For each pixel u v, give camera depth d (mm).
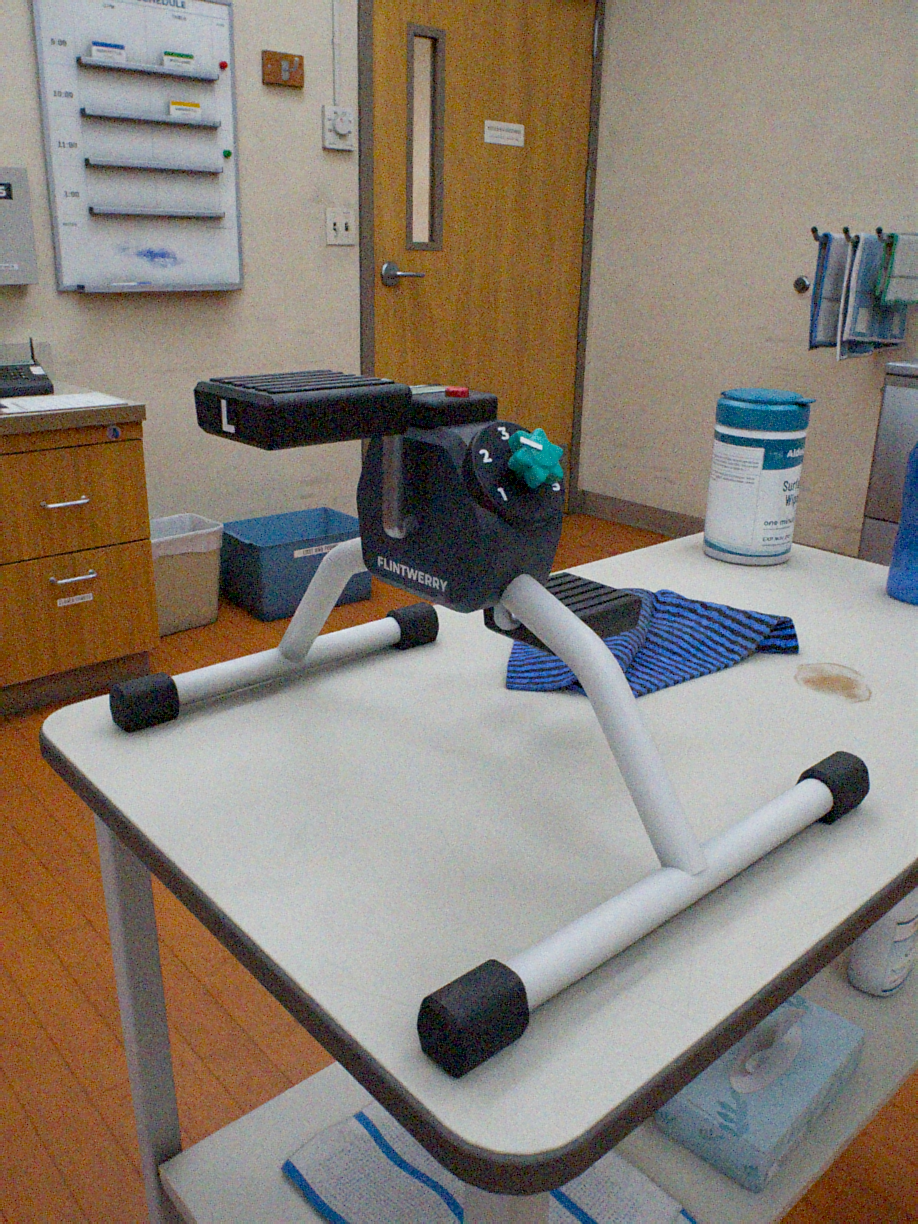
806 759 723
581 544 3940
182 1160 890
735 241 3588
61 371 2767
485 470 566
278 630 2985
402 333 3514
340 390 510
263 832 619
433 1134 416
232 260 3002
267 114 2964
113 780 676
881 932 1079
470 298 3678
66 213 2645
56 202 2620
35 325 2687
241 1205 848
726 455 1158
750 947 523
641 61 3717
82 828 1943
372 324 3412
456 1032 424
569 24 3636
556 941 480
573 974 474
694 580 1123
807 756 728
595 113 3837
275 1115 941
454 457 575
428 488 597
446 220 3507
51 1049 1398
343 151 3169
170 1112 890
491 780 687
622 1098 427
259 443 494
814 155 3295
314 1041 1428
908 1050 1032
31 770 2154
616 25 3764
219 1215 838
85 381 2820
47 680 2453
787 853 608
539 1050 452
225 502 3231
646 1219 831
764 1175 861
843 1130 934
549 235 3857
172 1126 896
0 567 2228
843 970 1151
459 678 851
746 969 506
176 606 2914
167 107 2745
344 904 552
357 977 496
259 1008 1489
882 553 2854
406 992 487
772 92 3356
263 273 3100
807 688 844
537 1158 399
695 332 3800
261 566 2976
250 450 3241
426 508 603
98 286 2696
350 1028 463
